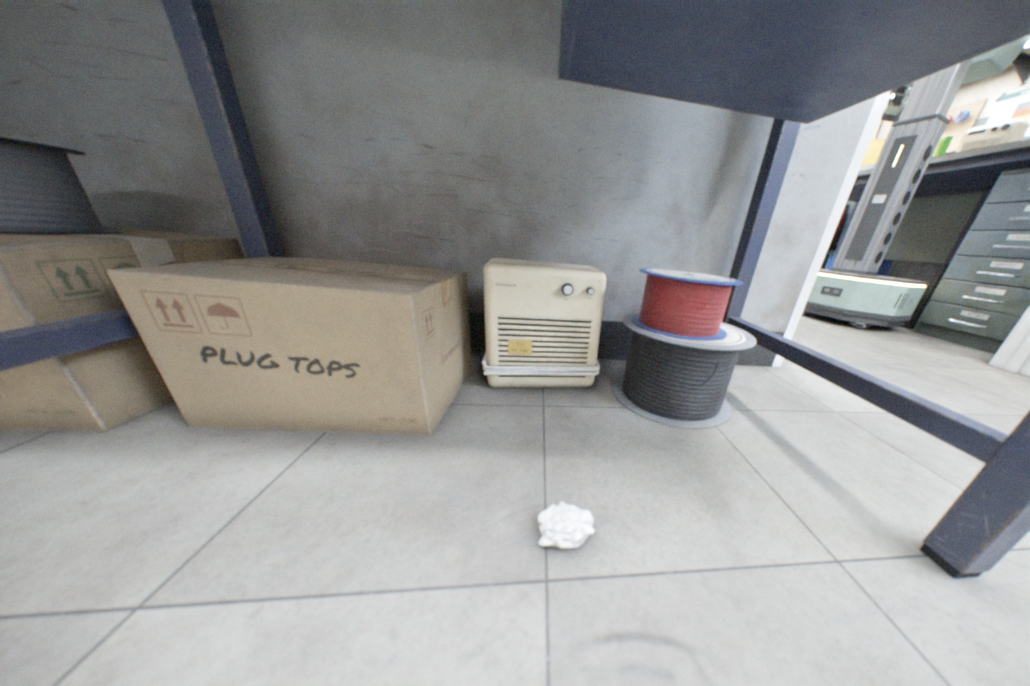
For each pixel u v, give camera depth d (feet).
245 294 1.228
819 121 2.207
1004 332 4.419
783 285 2.707
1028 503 0.953
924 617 0.984
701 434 1.826
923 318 5.351
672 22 1.043
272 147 1.903
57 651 0.721
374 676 0.734
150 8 1.611
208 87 1.592
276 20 1.683
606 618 0.894
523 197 2.181
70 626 0.764
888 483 1.579
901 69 1.161
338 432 1.522
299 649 0.766
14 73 1.648
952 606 1.025
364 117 1.896
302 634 0.793
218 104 1.623
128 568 0.892
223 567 0.919
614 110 2.034
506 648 0.808
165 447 1.328
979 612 1.016
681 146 2.168
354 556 0.985
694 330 1.791
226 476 1.220
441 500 1.215
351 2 1.689
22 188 1.315
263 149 1.902
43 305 1.190
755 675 0.807
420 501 1.201
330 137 1.917
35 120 1.731
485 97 1.927
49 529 0.970
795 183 2.363
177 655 0.735
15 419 1.314
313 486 1.217
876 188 4.863
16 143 1.291
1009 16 0.878
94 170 1.848
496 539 1.086
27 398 1.282
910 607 1.009
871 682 0.817
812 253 2.616
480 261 2.323
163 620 0.792
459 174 2.078
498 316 1.865
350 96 1.849
